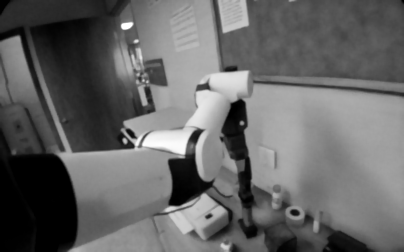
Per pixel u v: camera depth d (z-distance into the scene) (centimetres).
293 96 66.9
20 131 290.4
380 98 45.4
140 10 148.2
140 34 163.8
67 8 209.0
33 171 13.1
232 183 104.9
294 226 73.7
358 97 49.9
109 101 248.2
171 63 133.8
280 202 81.6
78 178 15.4
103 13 232.3
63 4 205.5
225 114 42.1
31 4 185.7
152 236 170.6
